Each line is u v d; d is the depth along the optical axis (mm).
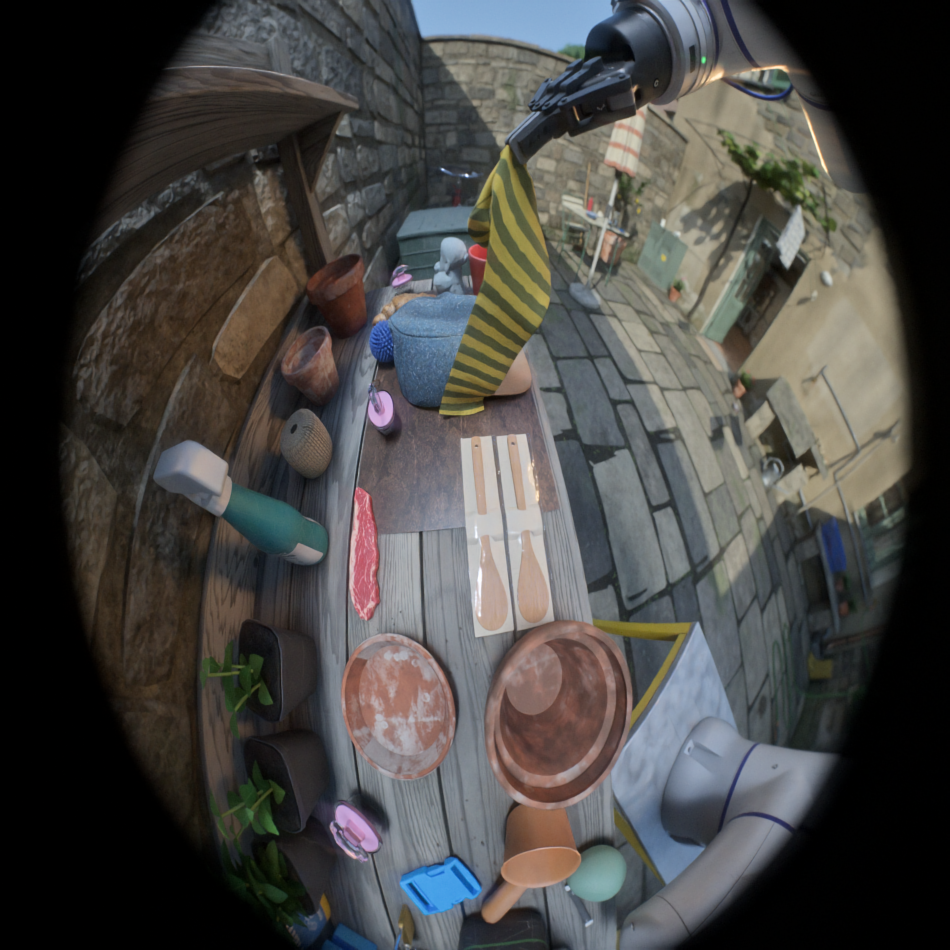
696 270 2333
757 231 1013
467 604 226
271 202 207
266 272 240
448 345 280
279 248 270
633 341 1991
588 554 1039
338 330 404
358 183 571
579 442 1354
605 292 2473
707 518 1108
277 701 91
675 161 1812
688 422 1529
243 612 150
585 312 2126
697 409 1631
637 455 1332
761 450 1481
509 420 340
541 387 1547
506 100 1637
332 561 229
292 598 196
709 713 140
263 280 236
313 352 327
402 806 104
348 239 576
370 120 531
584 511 1147
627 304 2418
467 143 2057
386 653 186
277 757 62
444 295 330
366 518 248
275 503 158
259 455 234
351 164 475
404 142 1078
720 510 1131
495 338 249
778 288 2371
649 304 2589
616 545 1057
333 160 372
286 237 283
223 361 171
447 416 338
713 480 1258
